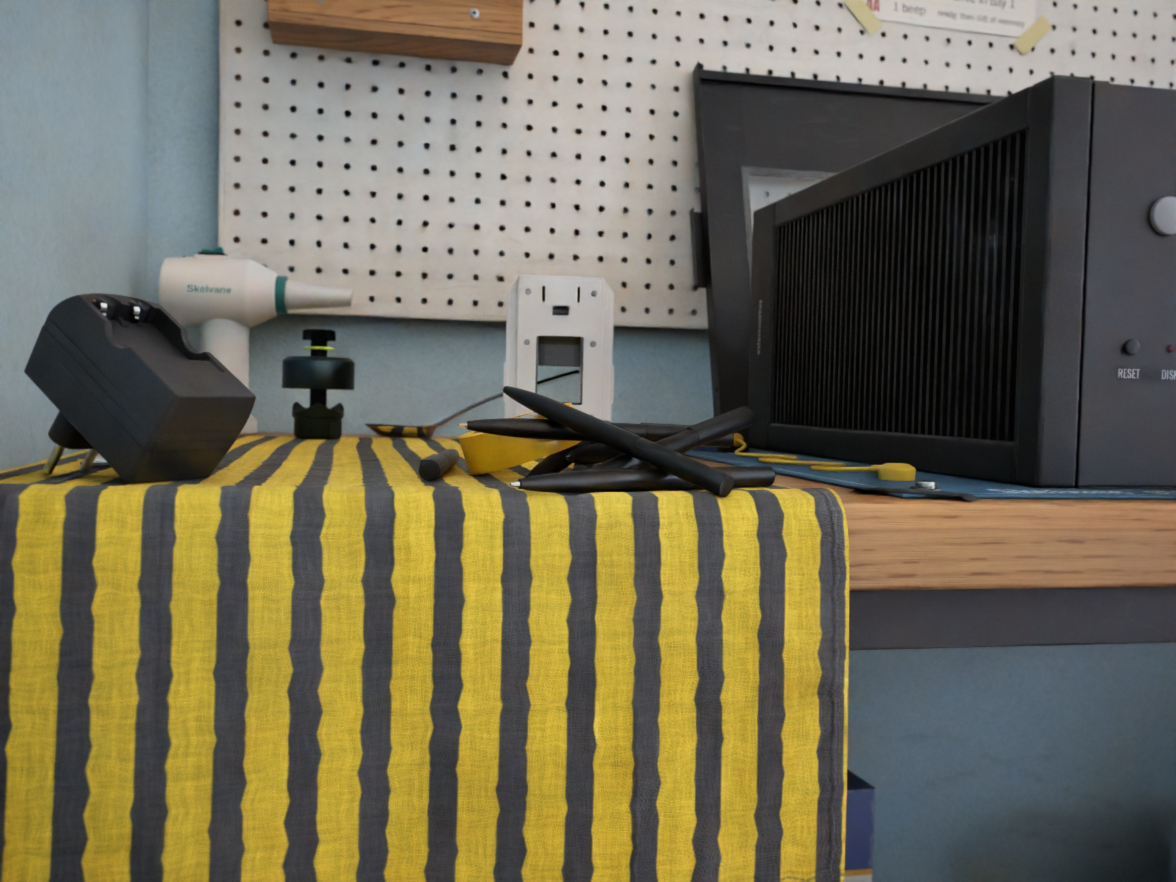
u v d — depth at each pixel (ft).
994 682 4.140
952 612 1.716
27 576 1.262
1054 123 1.728
